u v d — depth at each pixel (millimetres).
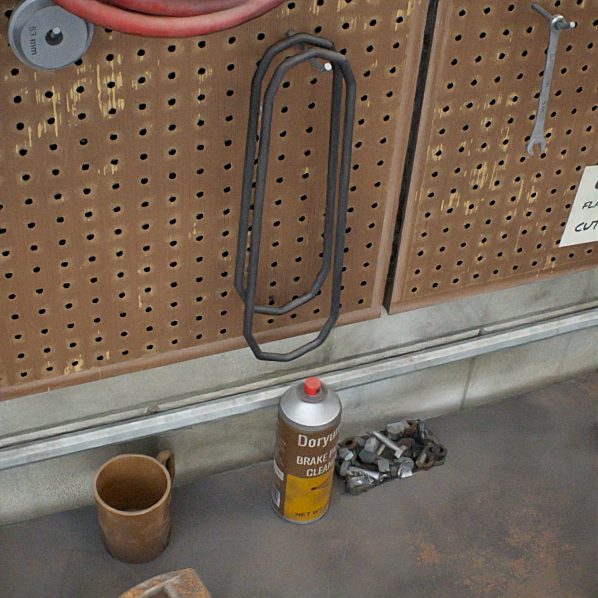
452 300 1193
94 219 938
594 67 1040
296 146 969
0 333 983
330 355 1219
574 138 1096
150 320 1043
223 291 1054
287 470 1142
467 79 991
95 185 915
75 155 887
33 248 938
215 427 1224
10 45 760
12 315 974
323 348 1208
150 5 731
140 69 857
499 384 1382
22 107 838
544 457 1293
